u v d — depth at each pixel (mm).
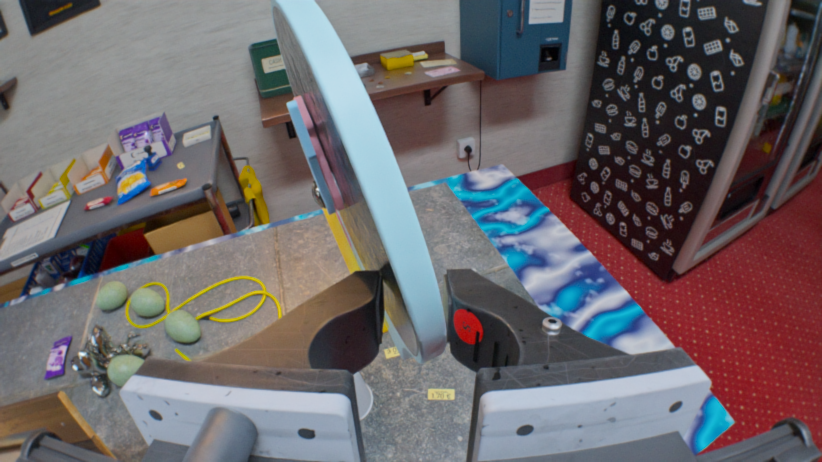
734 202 1444
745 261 1675
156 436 58
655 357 60
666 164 1436
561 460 56
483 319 101
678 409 55
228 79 1306
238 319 688
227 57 1257
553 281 712
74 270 1043
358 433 64
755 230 1845
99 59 1051
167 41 1130
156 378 58
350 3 1307
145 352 604
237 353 81
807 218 1869
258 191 1256
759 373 1196
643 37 1320
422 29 1472
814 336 1244
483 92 1764
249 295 732
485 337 102
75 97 1080
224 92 1329
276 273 783
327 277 765
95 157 1134
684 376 55
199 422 56
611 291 678
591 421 55
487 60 1415
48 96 1025
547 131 2065
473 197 935
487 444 56
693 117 1234
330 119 86
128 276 802
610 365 60
